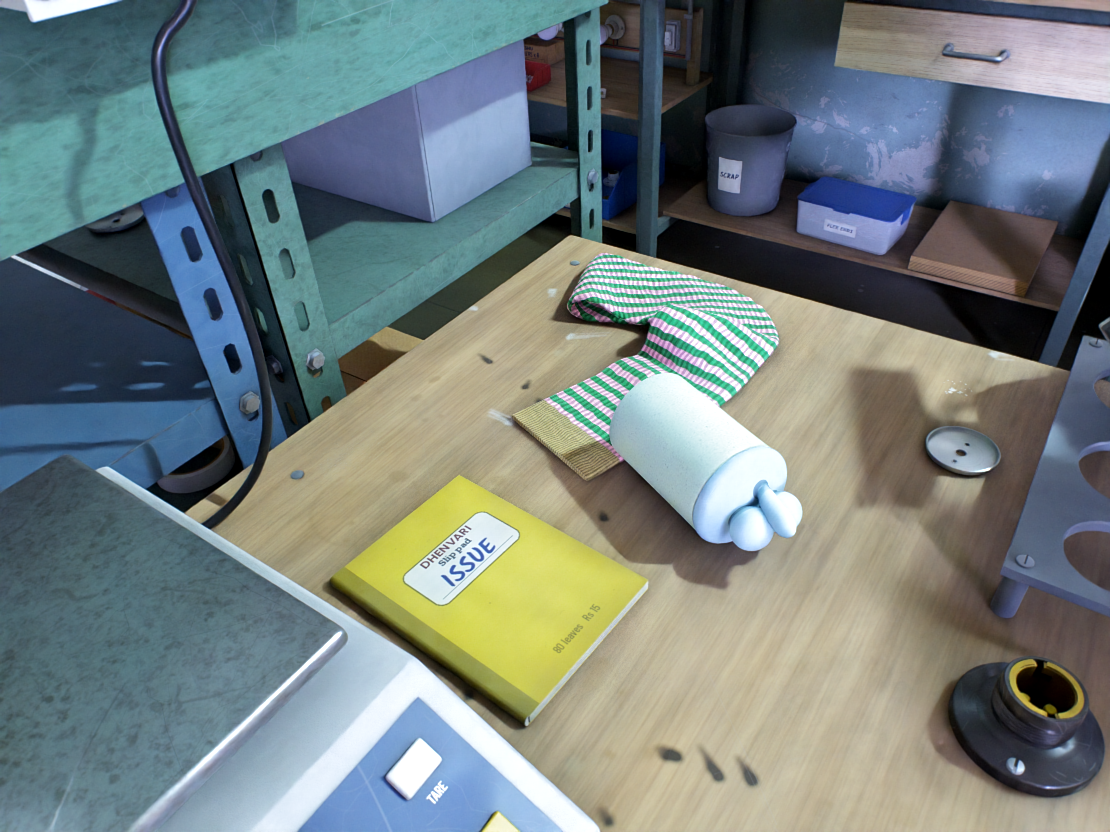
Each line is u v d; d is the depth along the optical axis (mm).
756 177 2079
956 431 526
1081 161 1953
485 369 605
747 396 567
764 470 434
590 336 633
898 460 511
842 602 430
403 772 290
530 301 677
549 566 448
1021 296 1800
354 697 305
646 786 358
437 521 478
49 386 542
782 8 2148
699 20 2140
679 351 583
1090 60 1401
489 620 422
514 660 403
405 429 555
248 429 552
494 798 299
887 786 354
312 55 477
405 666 315
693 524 443
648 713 385
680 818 347
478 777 301
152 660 294
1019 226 1977
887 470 505
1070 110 1910
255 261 517
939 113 2072
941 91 2042
